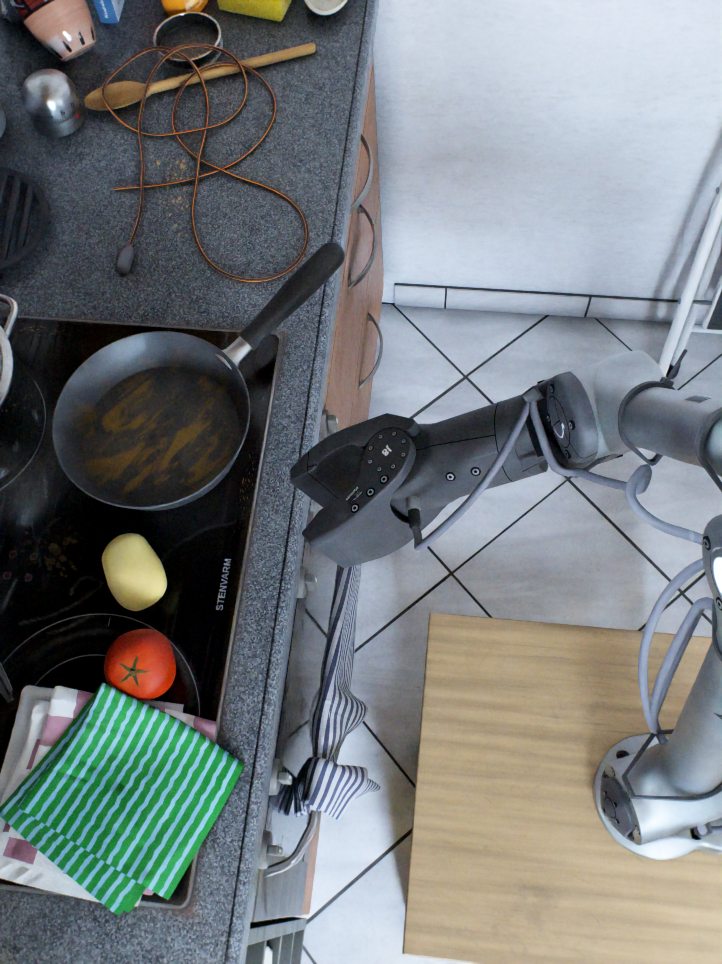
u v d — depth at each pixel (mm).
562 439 670
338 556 802
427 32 1417
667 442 538
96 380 994
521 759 867
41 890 816
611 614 1771
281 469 972
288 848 1188
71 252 1097
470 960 803
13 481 976
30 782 835
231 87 1189
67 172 1145
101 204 1123
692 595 1778
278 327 1042
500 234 1824
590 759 864
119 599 885
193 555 934
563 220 1768
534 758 867
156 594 888
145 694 841
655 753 733
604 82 1467
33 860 818
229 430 983
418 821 850
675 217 1728
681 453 531
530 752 869
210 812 834
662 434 542
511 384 1978
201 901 811
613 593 1787
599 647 905
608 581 1797
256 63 1191
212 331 1039
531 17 1374
